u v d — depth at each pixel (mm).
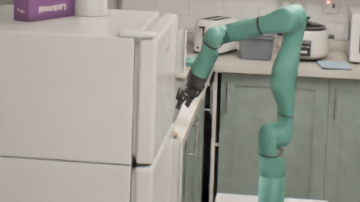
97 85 2922
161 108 3074
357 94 5360
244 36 3603
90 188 2963
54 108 2946
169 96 3278
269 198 3581
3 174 2991
